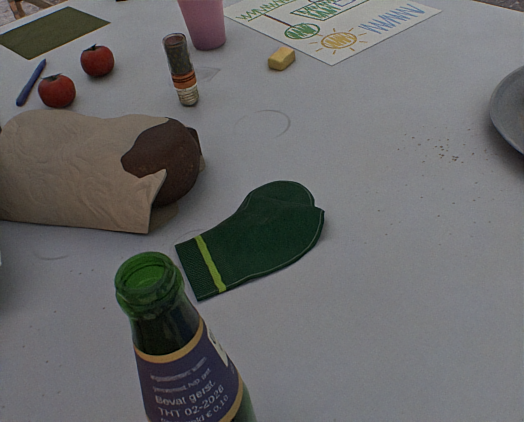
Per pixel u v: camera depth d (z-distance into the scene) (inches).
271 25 34.44
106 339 18.11
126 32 37.03
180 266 20.10
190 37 34.95
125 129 21.58
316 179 22.69
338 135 24.77
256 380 16.20
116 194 21.20
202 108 28.23
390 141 23.89
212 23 32.10
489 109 23.14
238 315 18.07
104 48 32.08
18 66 35.39
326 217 20.92
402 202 20.94
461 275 17.98
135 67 32.87
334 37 31.98
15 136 22.61
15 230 23.01
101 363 17.44
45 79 29.89
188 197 23.01
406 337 16.56
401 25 31.91
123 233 21.90
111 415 16.04
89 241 21.84
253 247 20.06
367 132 24.62
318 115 26.21
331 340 16.85
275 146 24.83
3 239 22.69
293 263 19.42
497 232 19.14
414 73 27.81
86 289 19.92
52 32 38.82
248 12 36.50
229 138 25.84
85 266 20.81
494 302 17.03
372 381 15.65
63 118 23.15
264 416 15.34
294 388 15.84
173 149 21.09
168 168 21.02
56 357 17.86
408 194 21.22
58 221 22.63
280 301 18.25
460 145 23.00
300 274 19.00
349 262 19.09
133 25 37.76
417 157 22.81
